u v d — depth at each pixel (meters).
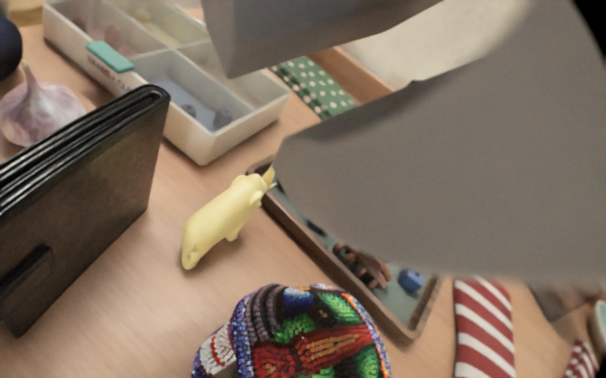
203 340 0.185
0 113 0.193
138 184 0.182
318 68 0.467
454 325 0.275
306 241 0.253
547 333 0.329
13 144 0.210
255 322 0.126
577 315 0.387
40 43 0.287
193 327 0.187
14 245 0.105
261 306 0.129
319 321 0.127
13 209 0.095
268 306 0.128
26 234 0.109
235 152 0.300
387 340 0.237
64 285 0.164
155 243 0.211
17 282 0.114
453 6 0.390
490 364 0.249
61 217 0.126
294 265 0.246
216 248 0.227
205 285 0.207
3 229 0.096
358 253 0.246
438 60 0.433
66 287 0.169
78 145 0.122
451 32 0.407
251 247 0.240
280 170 0.073
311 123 0.392
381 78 0.471
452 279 0.315
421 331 0.234
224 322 0.197
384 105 0.052
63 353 0.151
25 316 0.140
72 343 0.156
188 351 0.178
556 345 0.323
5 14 1.040
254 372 0.120
